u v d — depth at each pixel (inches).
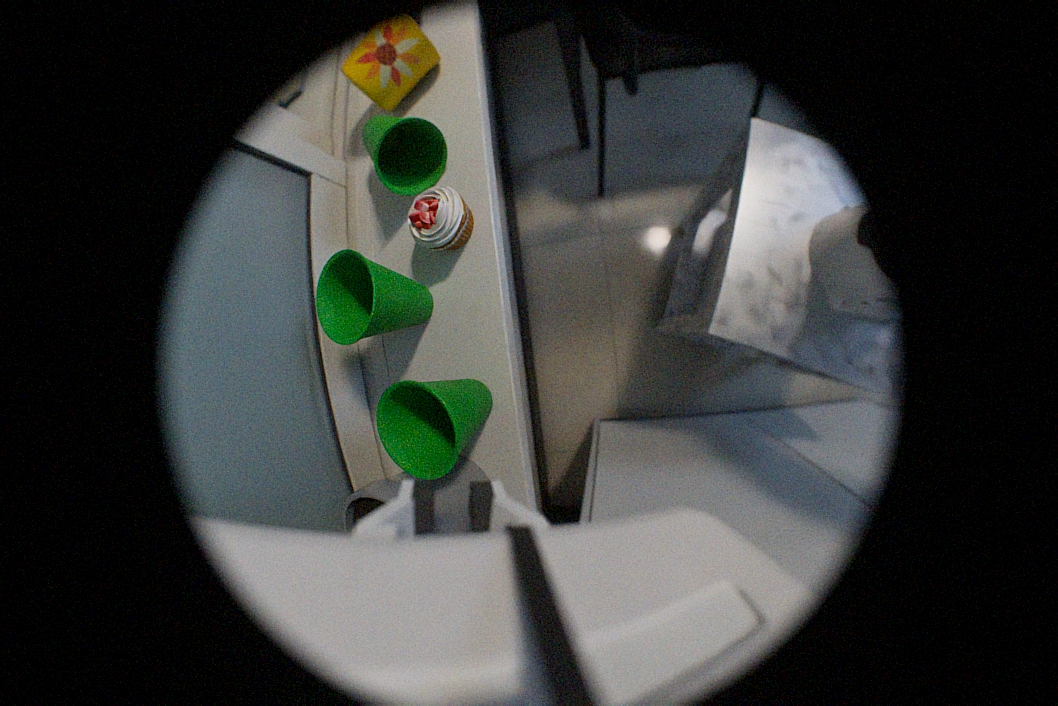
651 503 16.71
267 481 8.21
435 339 11.87
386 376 13.07
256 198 7.96
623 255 33.22
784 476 15.65
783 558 9.56
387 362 12.92
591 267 34.65
